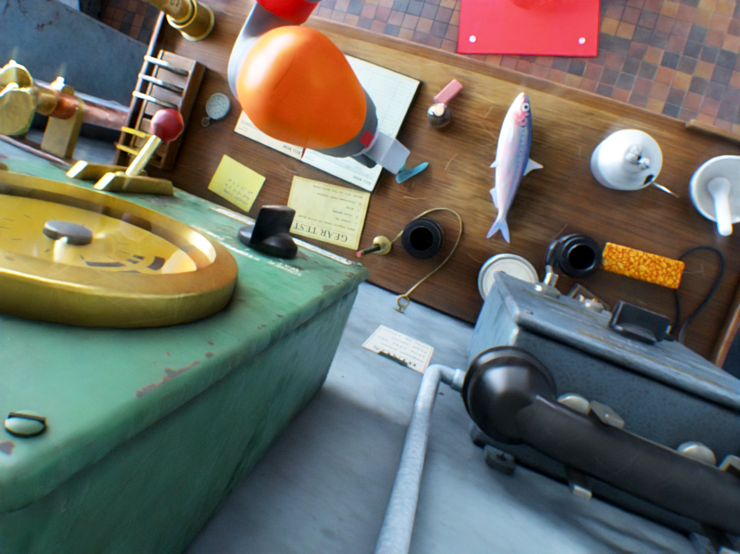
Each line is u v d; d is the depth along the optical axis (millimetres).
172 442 142
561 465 367
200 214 368
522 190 792
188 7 889
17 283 129
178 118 391
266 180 913
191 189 956
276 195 907
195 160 954
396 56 852
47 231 189
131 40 1548
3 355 110
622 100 1554
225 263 210
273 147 900
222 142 939
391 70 851
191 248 244
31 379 106
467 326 798
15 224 189
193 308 168
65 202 249
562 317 423
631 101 1547
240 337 171
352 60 865
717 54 1477
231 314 190
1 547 86
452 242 821
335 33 882
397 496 255
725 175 693
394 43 853
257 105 485
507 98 801
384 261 852
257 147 919
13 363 109
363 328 597
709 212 692
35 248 172
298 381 290
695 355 478
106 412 105
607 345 360
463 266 816
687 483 273
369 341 553
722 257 705
